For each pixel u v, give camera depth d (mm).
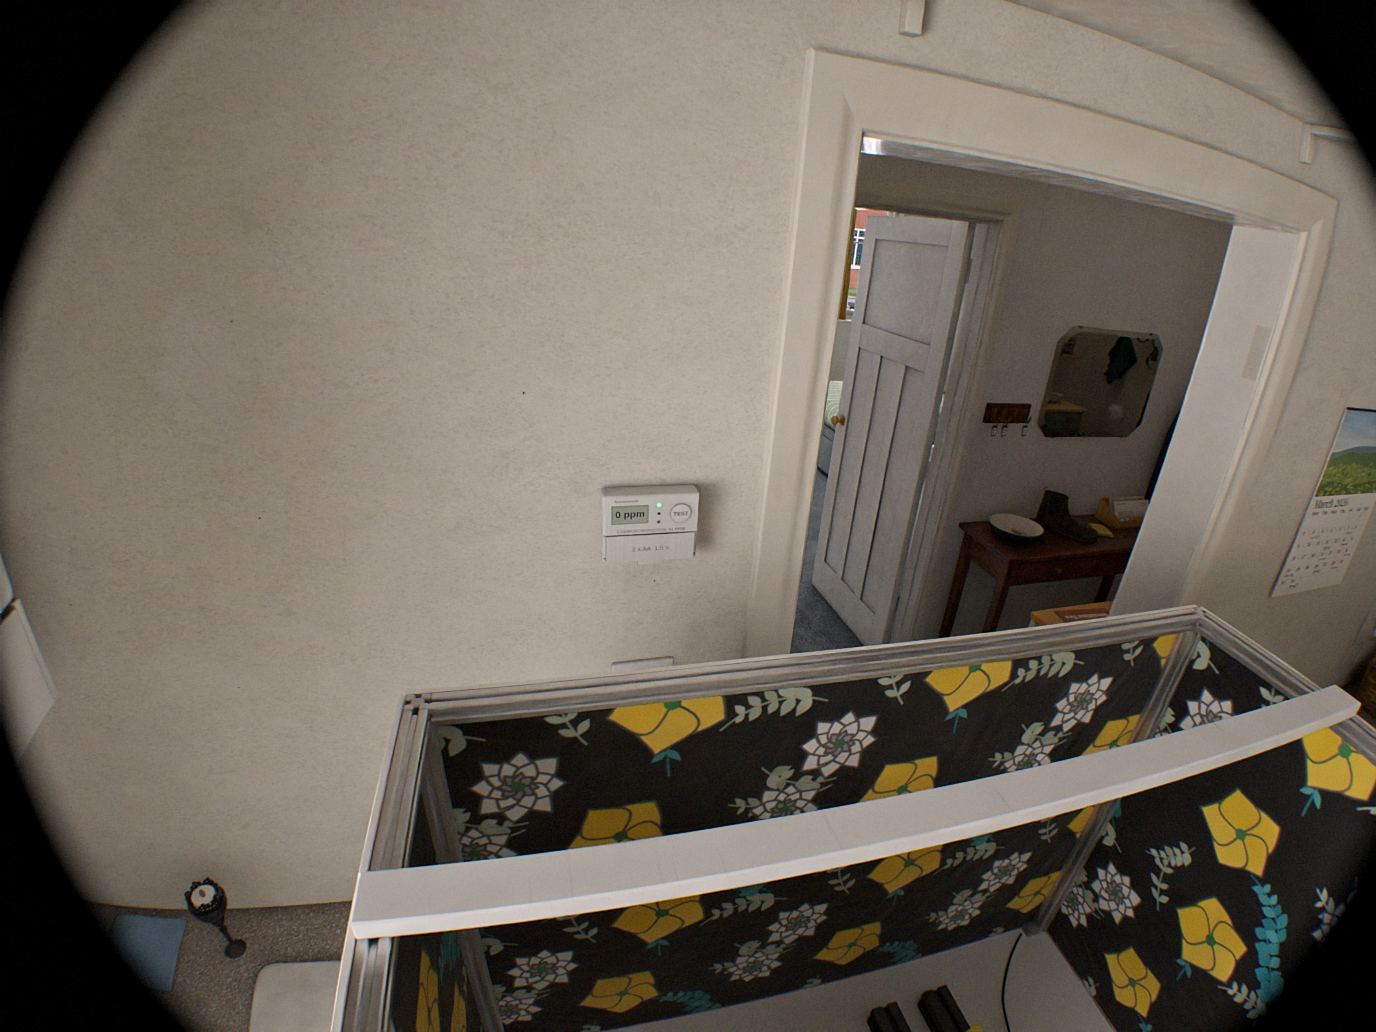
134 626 669
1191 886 730
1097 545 2567
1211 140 765
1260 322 956
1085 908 905
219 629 700
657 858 382
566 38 554
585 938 714
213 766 772
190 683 717
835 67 608
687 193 642
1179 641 745
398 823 403
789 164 655
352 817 864
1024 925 984
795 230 670
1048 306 2359
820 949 852
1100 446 2726
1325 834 564
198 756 760
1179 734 505
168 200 516
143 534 632
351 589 725
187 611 681
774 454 776
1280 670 620
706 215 656
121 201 502
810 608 3505
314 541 690
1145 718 798
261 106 509
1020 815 430
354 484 676
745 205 661
